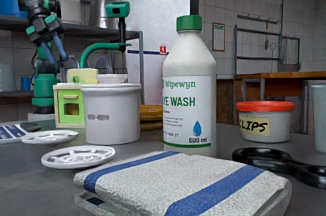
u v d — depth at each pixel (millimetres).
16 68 2307
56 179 333
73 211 251
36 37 714
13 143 531
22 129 645
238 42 4113
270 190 211
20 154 451
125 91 493
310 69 5566
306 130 4529
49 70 1058
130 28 4662
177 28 372
